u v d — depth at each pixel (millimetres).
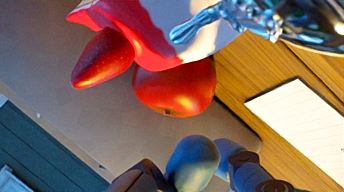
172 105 358
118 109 415
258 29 126
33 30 402
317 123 342
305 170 444
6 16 397
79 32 412
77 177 3922
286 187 219
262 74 342
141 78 355
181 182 219
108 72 242
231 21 139
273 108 371
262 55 319
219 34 245
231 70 371
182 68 349
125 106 416
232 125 441
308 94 315
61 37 408
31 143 3824
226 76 387
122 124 414
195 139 218
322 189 455
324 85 301
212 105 438
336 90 293
